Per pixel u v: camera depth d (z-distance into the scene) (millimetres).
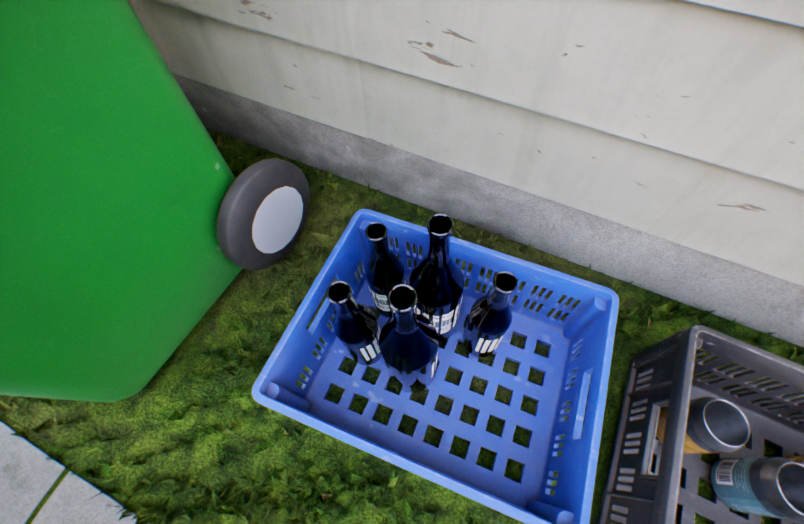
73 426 562
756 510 457
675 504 376
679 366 457
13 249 340
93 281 422
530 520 368
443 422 556
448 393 577
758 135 391
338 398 587
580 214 596
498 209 673
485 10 407
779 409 531
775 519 509
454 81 489
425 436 561
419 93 540
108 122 369
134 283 472
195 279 569
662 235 555
